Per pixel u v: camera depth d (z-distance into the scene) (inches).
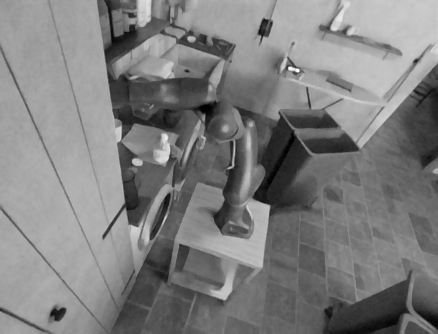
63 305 28.93
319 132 75.58
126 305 64.25
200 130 87.98
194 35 104.89
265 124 133.00
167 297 67.46
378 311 50.60
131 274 57.73
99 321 45.41
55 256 23.65
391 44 94.04
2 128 13.89
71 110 18.87
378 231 98.73
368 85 106.33
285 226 91.15
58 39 15.64
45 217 20.21
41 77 15.24
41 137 16.94
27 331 23.41
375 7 87.77
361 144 126.84
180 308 66.32
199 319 65.48
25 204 17.57
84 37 17.61
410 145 149.71
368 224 100.12
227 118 30.86
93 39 18.57
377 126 117.92
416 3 84.15
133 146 53.64
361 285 81.53
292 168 75.66
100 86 21.40
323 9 92.19
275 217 92.97
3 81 13.04
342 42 97.89
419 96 207.67
